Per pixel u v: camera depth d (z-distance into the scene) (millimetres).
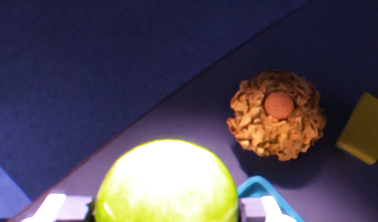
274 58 477
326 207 440
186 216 97
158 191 95
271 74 404
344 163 471
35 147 938
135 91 1146
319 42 518
